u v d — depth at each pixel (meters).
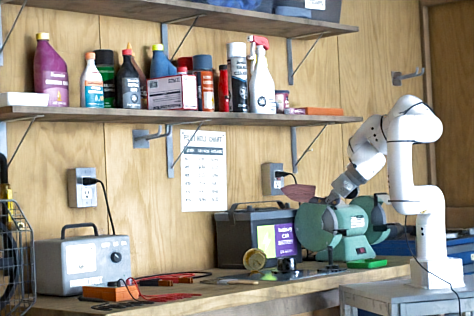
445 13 4.252
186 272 3.120
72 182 2.840
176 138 3.185
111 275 2.671
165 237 3.130
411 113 2.670
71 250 2.576
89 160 2.919
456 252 3.533
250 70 3.398
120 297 2.427
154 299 2.409
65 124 2.860
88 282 2.612
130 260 2.725
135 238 3.037
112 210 2.975
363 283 2.788
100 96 2.743
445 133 4.264
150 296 2.486
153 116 2.800
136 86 2.837
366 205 3.421
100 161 2.949
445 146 4.266
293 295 2.668
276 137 3.552
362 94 3.956
